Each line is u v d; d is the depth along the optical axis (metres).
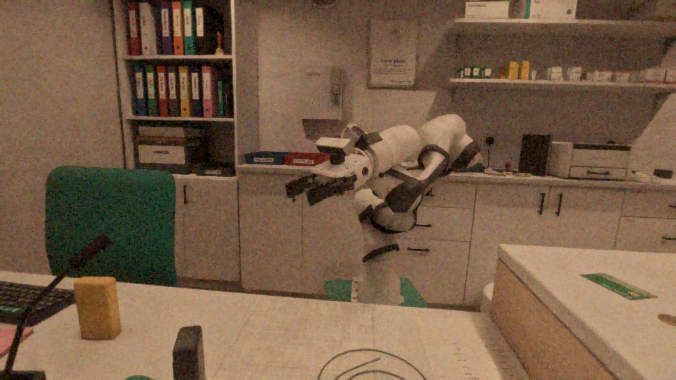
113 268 0.930
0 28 1.360
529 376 0.526
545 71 1.985
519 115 2.168
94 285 0.557
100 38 1.885
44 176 1.595
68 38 1.682
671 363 0.328
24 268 1.515
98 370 0.506
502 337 0.624
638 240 1.762
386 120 2.266
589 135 2.144
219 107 2.031
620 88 1.931
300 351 0.568
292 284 2.031
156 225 0.898
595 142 2.148
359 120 2.286
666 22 1.754
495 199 1.804
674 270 0.568
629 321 0.405
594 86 1.900
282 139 2.368
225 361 0.537
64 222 0.943
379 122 2.274
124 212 0.909
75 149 1.763
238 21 1.924
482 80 1.913
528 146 1.895
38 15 1.518
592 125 2.130
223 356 0.549
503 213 1.813
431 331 0.637
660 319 0.408
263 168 1.891
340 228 1.930
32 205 1.542
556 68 1.909
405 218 0.934
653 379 0.306
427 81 2.190
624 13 1.989
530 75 1.986
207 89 1.998
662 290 0.491
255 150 2.323
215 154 2.411
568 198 1.761
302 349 0.573
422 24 2.128
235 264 2.136
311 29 2.206
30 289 0.715
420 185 0.768
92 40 1.831
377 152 0.684
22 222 1.498
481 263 1.879
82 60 1.774
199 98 2.014
